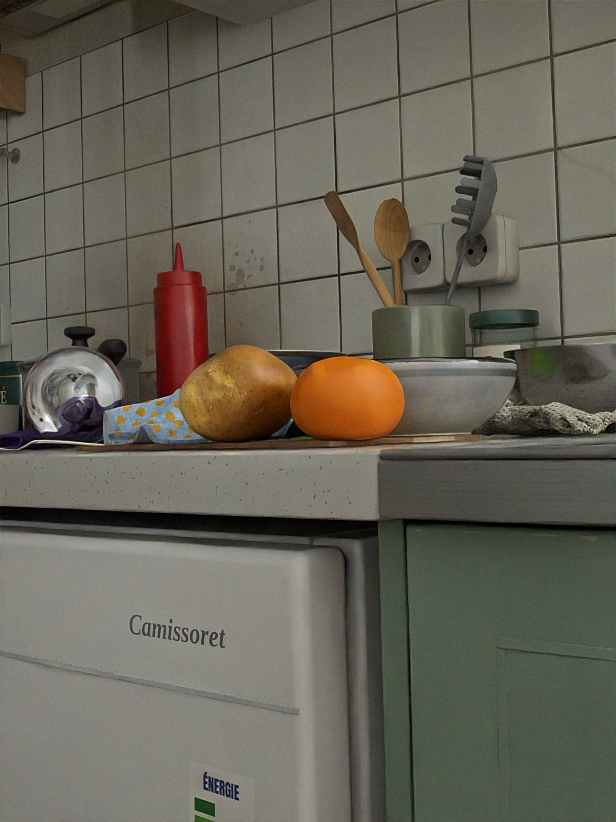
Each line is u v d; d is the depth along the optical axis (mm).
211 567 655
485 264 1168
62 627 751
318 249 1372
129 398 1417
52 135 1729
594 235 1129
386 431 654
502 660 545
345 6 1341
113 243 1632
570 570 522
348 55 1338
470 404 724
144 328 1587
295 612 613
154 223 1572
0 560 799
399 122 1289
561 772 525
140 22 1602
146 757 696
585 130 1134
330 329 1360
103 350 1227
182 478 668
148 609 693
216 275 1490
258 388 675
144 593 695
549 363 957
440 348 1133
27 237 1774
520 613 540
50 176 1733
